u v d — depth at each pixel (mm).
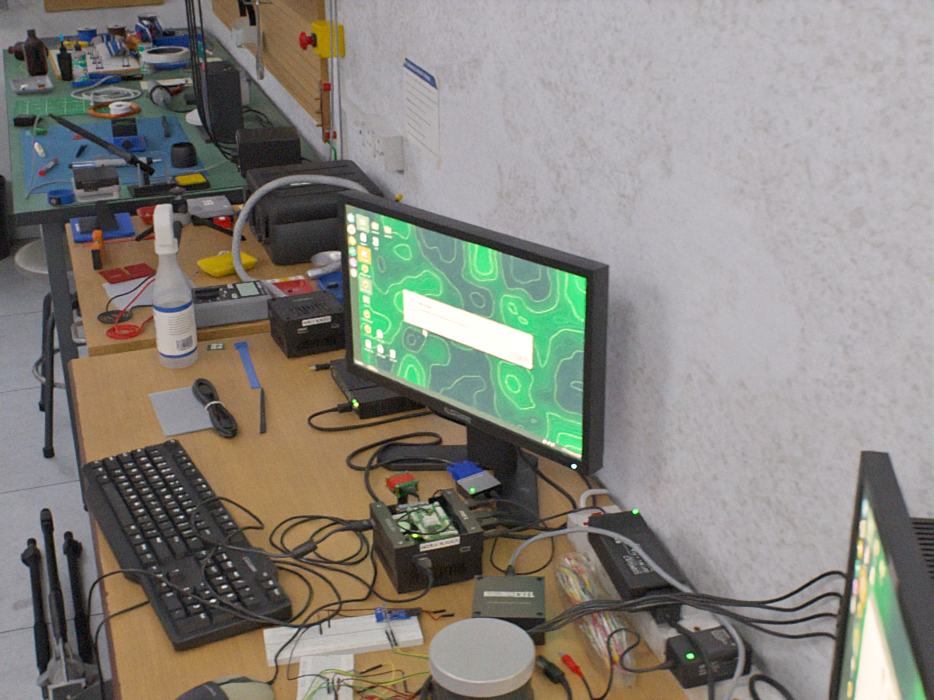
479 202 2078
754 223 1275
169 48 3465
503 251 1527
